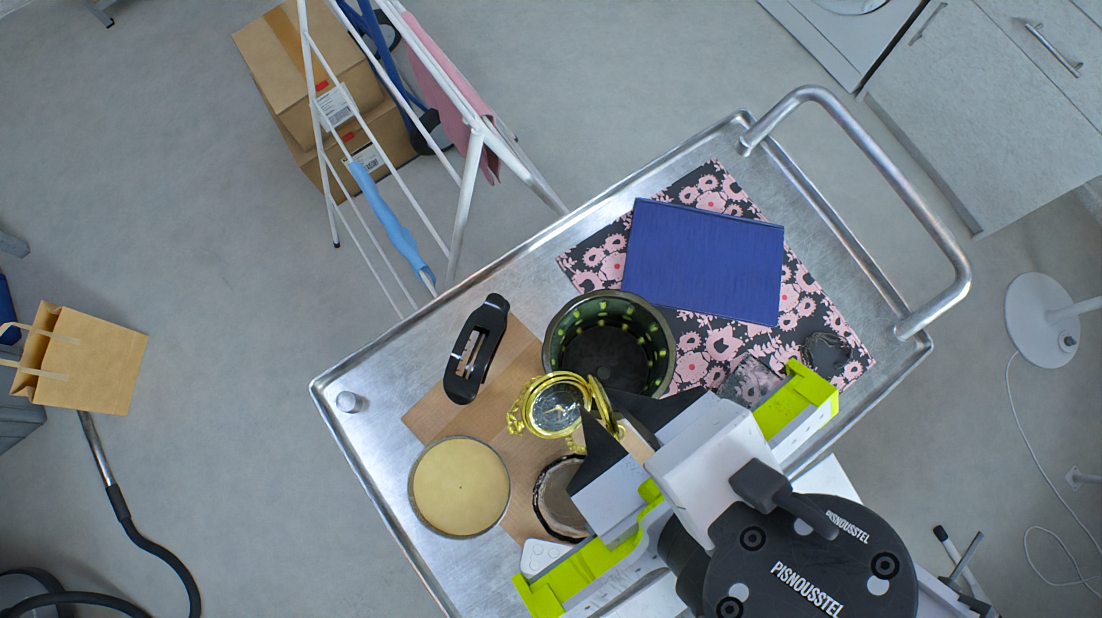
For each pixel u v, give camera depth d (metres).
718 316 0.649
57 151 1.686
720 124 0.707
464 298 0.662
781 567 0.150
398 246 0.945
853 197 1.613
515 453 0.614
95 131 1.703
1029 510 1.366
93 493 1.384
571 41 1.752
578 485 0.279
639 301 0.531
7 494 1.377
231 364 1.488
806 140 1.662
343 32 1.238
